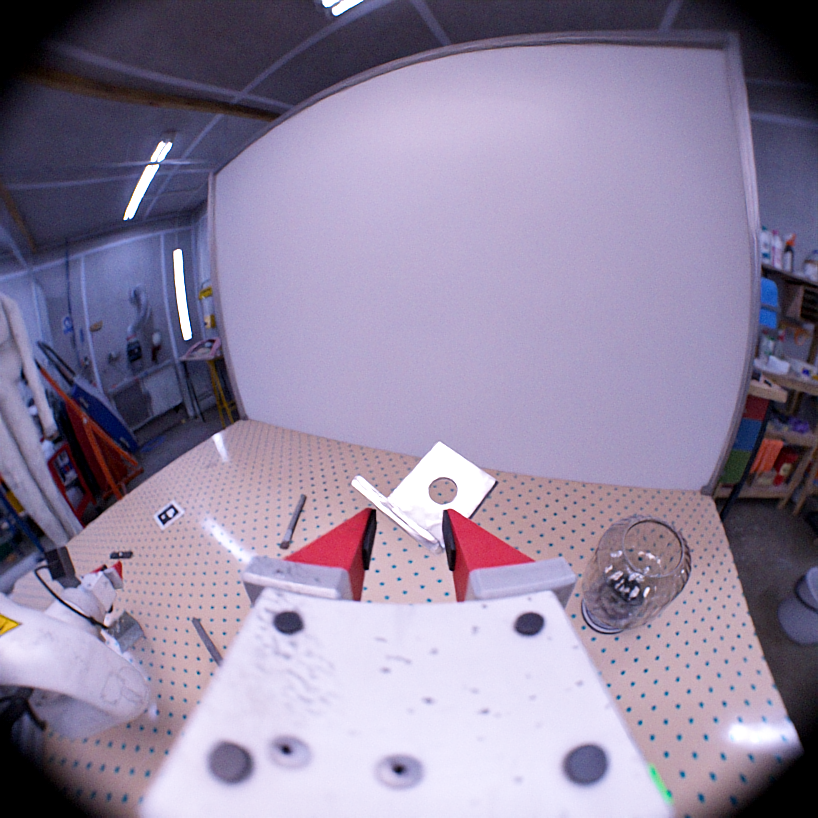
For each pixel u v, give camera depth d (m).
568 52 0.170
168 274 2.453
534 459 0.624
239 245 0.754
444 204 0.485
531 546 0.460
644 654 0.188
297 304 0.741
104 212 1.079
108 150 0.492
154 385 2.476
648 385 0.445
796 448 0.590
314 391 0.840
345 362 0.746
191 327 2.966
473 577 0.065
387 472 0.718
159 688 0.140
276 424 1.002
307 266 0.678
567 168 0.348
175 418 2.904
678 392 0.412
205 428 2.715
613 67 0.149
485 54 0.245
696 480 0.434
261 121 1.187
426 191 0.485
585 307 0.455
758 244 0.166
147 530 0.482
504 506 0.567
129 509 0.539
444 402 0.669
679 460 0.450
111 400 1.907
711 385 0.360
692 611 0.201
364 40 0.550
